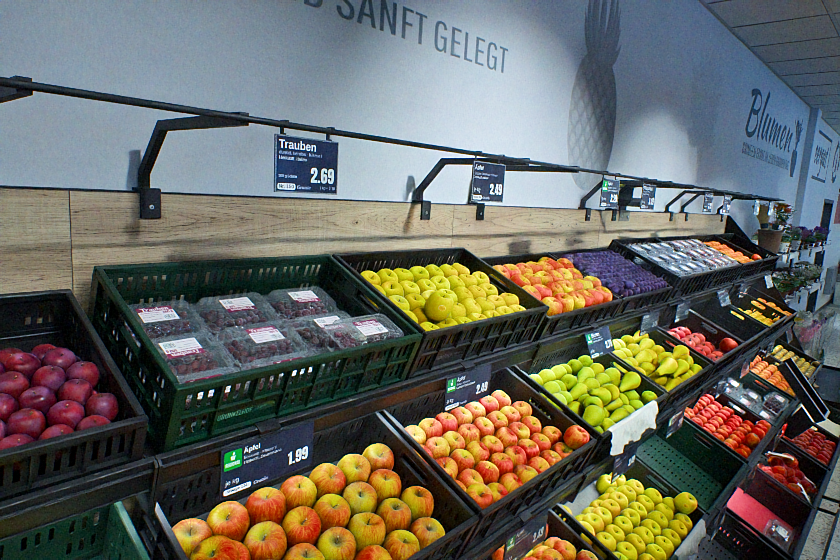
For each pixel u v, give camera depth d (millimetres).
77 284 1172
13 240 1079
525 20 2296
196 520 1065
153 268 1205
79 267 1170
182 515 1172
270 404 1108
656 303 2694
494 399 1796
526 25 2307
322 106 1621
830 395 4663
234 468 1045
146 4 1236
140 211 1242
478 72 2122
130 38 1223
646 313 2570
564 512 1868
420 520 1257
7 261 1077
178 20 1291
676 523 2047
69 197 1139
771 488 3078
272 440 1099
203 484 1164
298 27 1524
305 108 1579
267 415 1119
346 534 1148
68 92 763
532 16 2329
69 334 1115
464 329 1478
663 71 3441
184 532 1040
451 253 1966
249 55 1432
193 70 1333
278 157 1023
